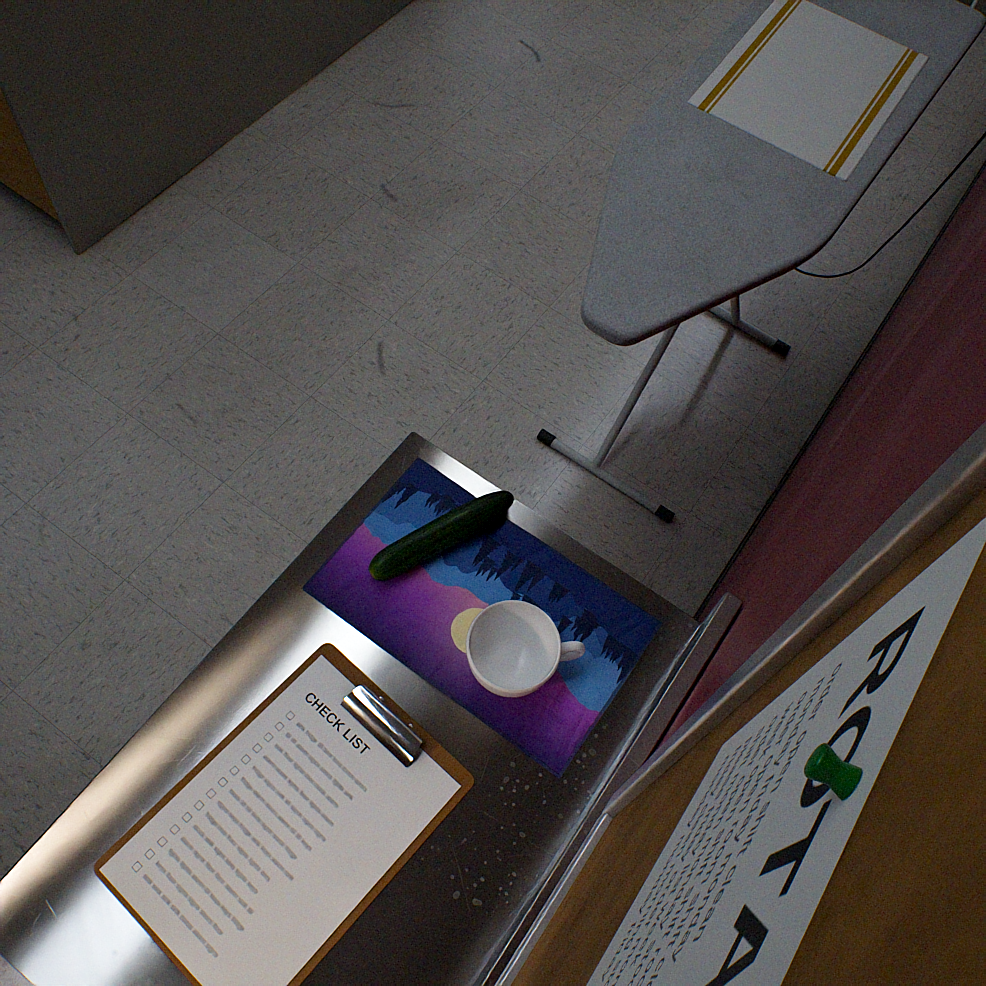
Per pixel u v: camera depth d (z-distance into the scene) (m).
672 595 2.109
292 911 0.904
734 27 1.688
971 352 0.562
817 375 2.446
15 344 2.271
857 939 0.145
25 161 2.186
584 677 1.045
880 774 0.184
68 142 2.185
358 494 1.131
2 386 2.212
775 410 2.380
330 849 0.934
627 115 2.861
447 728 1.006
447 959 0.901
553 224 2.618
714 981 0.199
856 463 0.809
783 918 0.182
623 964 0.305
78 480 2.114
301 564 1.081
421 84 2.844
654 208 1.454
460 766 0.985
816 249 1.452
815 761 0.192
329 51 2.810
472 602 1.076
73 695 1.886
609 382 2.375
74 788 1.803
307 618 1.051
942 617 0.208
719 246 1.428
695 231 1.438
